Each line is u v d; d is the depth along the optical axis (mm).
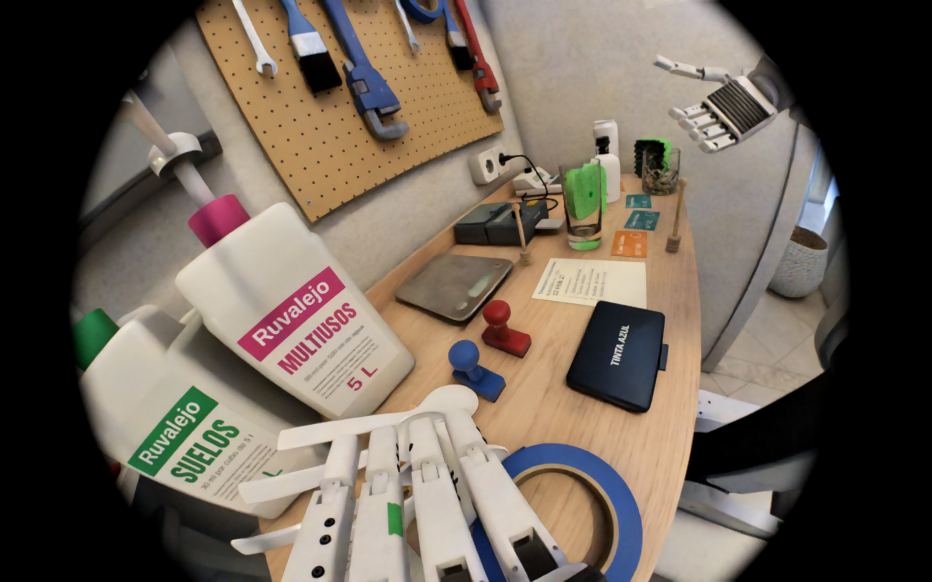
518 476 137
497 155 567
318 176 300
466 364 189
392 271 443
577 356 200
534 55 485
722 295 559
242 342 138
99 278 117
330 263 183
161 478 85
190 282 108
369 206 392
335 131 299
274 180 269
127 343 77
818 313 539
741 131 151
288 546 143
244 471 141
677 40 263
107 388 64
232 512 242
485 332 267
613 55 377
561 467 131
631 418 152
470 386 221
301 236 161
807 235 584
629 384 160
